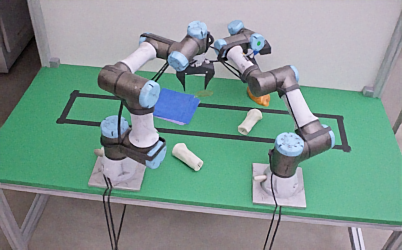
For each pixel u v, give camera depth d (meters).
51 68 1.907
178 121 1.648
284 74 1.363
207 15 1.694
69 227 2.090
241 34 1.480
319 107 1.757
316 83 1.857
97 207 2.193
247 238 2.081
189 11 1.691
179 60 1.208
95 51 1.872
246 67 1.385
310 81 1.853
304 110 1.343
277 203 1.342
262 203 1.345
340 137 1.617
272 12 1.652
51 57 1.912
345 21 1.640
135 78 1.101
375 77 1.798
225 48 1.422
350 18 1.628
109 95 1.766
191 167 1.452
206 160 1.499
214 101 1.761
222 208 1.366
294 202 1.347
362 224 1.368
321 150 1.317
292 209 1.345
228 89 1.829
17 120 1.625
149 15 1.722
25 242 1.778
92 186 1.383
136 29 1.774
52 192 1.430
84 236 2.054
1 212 1.558
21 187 1.437
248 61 1.398
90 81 1.839
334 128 1.657
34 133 1.573
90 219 2.133
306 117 1.333
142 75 1.887
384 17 1.607
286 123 1.670
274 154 1.292
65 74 1.874
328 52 1.744
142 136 1.204
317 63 1.786
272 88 1.348
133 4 1.696
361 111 1.748
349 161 1.519
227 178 1.438
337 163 1.510
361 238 1.838
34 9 1.713
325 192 1.403
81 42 1.847
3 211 1.557
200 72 1.412
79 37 1.831
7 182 1.406
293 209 1.345
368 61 1.749
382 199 1.386
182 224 2.133
